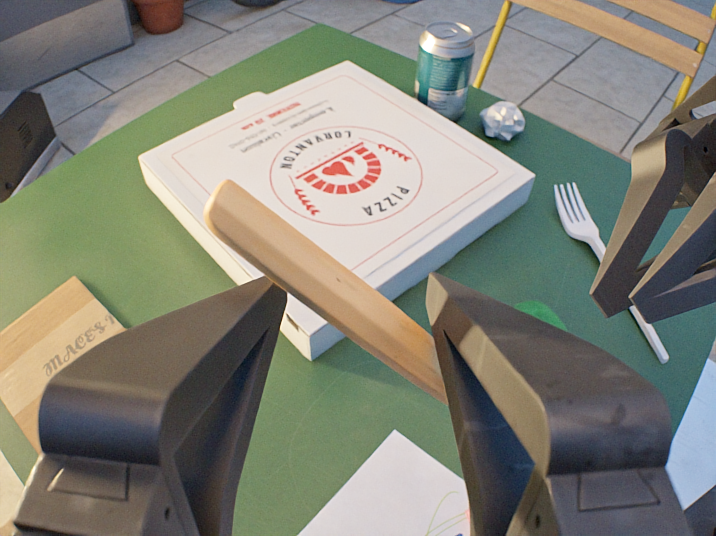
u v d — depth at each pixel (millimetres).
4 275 510
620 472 71
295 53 786
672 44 883
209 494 101
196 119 677
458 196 536
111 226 556
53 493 66
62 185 597
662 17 878
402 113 623
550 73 2145
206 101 703
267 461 406
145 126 668
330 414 432
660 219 175
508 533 85
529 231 566
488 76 2098
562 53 2271
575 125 1912
